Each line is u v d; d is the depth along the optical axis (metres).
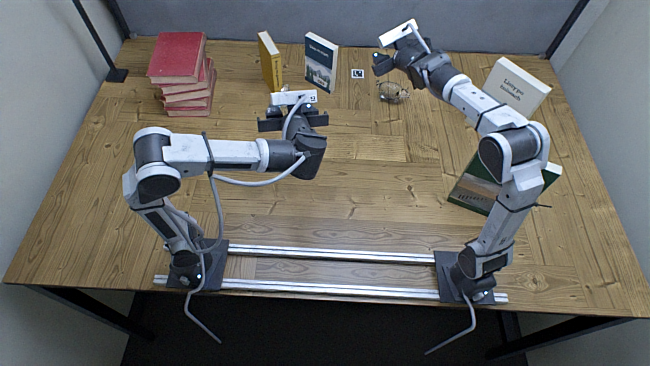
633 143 1.152
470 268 0.773
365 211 1.019
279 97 0.719
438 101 1.252
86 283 0.895
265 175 1.075
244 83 1.277
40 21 1.043
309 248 0.936
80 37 1.215
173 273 0.882
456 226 1.001
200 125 1.171
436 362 1.644
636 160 1.138
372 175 1.084
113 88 1.250
